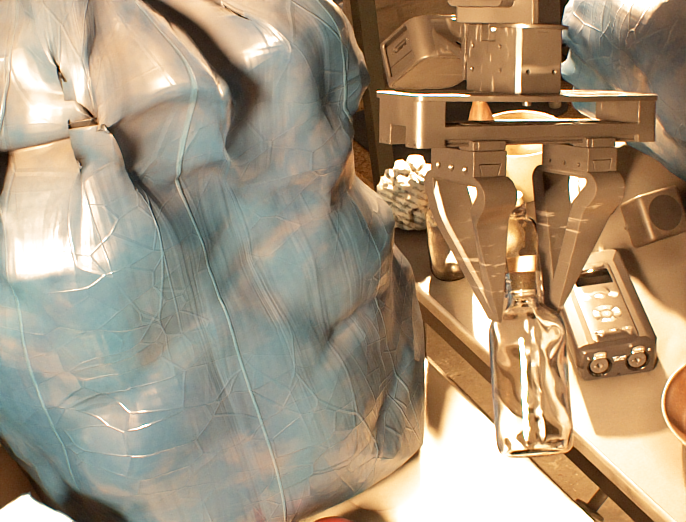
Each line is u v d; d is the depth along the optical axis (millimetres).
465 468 1015
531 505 969
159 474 822
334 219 855
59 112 740
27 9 743
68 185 748
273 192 825
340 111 831
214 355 822
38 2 737
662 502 911
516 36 591
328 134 817
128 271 753
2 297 770
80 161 740
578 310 1064
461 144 579
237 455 849
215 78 715
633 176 1306
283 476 871
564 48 2660
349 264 873
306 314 860
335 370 877
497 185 580
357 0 2176
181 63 735
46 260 748
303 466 877
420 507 984
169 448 816
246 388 841
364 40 2219
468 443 1039
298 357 853
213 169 795
